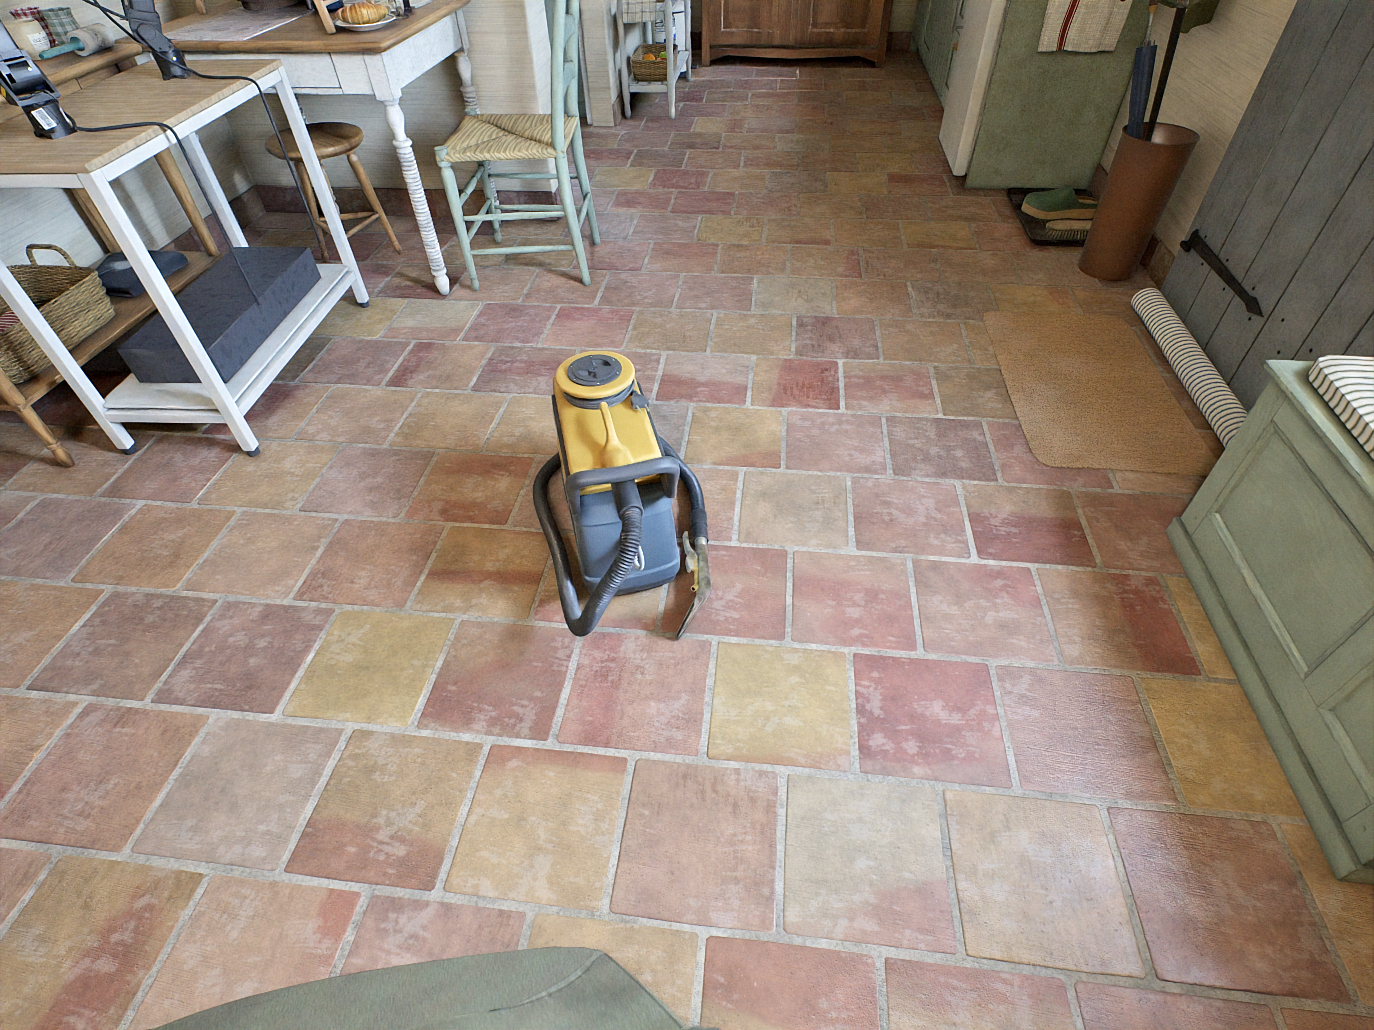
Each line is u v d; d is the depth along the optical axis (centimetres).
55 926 106.2
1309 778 113.6
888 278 246.6
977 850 111.3
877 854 111.3
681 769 121.7
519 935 104.2
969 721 127.0
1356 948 100.9
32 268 192.5
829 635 140.8
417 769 122.7
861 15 426.7
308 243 276.4
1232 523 138.7
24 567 158.0
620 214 290.6
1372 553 105.9
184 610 148.5
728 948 102.4
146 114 155.9
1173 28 186.2
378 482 175.9
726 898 107.2
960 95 298.4
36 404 202.8
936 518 163.4
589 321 229.7
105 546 162.2
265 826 116.2
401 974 100.5
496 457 181.9
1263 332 181.1
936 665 135.4
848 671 135.0
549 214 229.3
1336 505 113.0
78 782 122.2
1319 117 166.9
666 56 386.1
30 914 107.5
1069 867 109.3
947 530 160.6
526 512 167.3
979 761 121.7
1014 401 193.8
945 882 108.2
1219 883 107.3
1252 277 186.7
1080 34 255.5
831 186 307.5
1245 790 117.3
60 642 143.4
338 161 281.9
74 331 184.8
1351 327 153.6
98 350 186.7
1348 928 102.7
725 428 188.5
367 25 195.4
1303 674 117.7
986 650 137.6
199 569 156.6
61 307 180.1
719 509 166.8
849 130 360.5
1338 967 99.4
